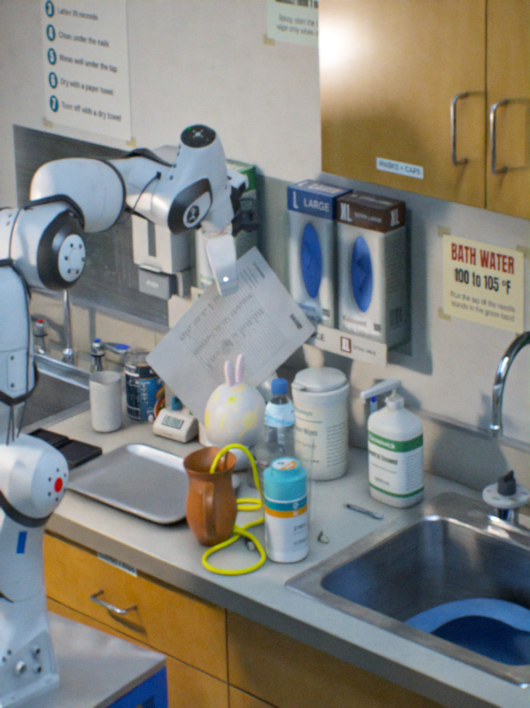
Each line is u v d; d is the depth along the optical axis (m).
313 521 3.741
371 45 3.390
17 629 3.433
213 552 3.634
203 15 4.133
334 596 3.453
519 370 3.738
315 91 3.954
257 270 3.905
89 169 3.433
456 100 3.244
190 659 3.676
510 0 3.162
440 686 3.185
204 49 4.152
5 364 3.318
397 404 3.759
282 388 3.754
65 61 4.475
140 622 3.758
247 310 3.936
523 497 3.658
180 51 4.205
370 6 3.373
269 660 3.519
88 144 4.482
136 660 3.550
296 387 3.868
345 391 3.883
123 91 4.357
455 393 3.864
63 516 3.803
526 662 3.594
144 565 3.658
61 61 4.485
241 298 3.926
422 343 3.897
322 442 3.884
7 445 3.366
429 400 3.917
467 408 3.851
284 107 4.025
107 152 4.441
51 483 3.333
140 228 4.244
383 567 3.660
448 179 3.334
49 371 4.508
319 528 3.712
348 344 3.920
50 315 4.685
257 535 3.693
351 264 3.891
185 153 3.651
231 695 3.614
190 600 3.638
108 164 3.492
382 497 3.798
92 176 3.428
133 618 3.771
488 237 3.722
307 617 3.391
